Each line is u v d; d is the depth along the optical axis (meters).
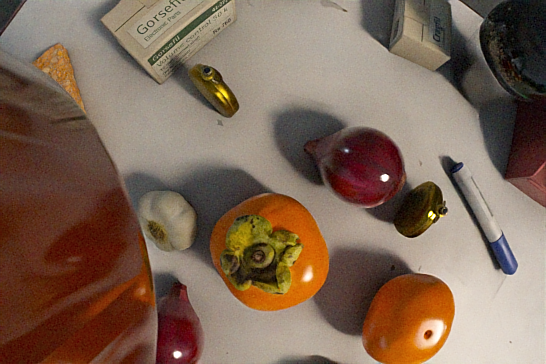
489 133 0.256
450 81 0.258
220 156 0.245
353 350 0.236
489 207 0.234
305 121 0.249
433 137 0.253
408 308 0.184
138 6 0.201
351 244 0.243
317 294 0.239
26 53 0.245
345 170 0.195
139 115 0.245
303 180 0.246
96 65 0.247
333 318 0.238
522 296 0.245
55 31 0.248
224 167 0.244
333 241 0.243
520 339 0.241
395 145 0.198
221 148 0.245
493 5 1.116
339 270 0.241
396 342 0.180
